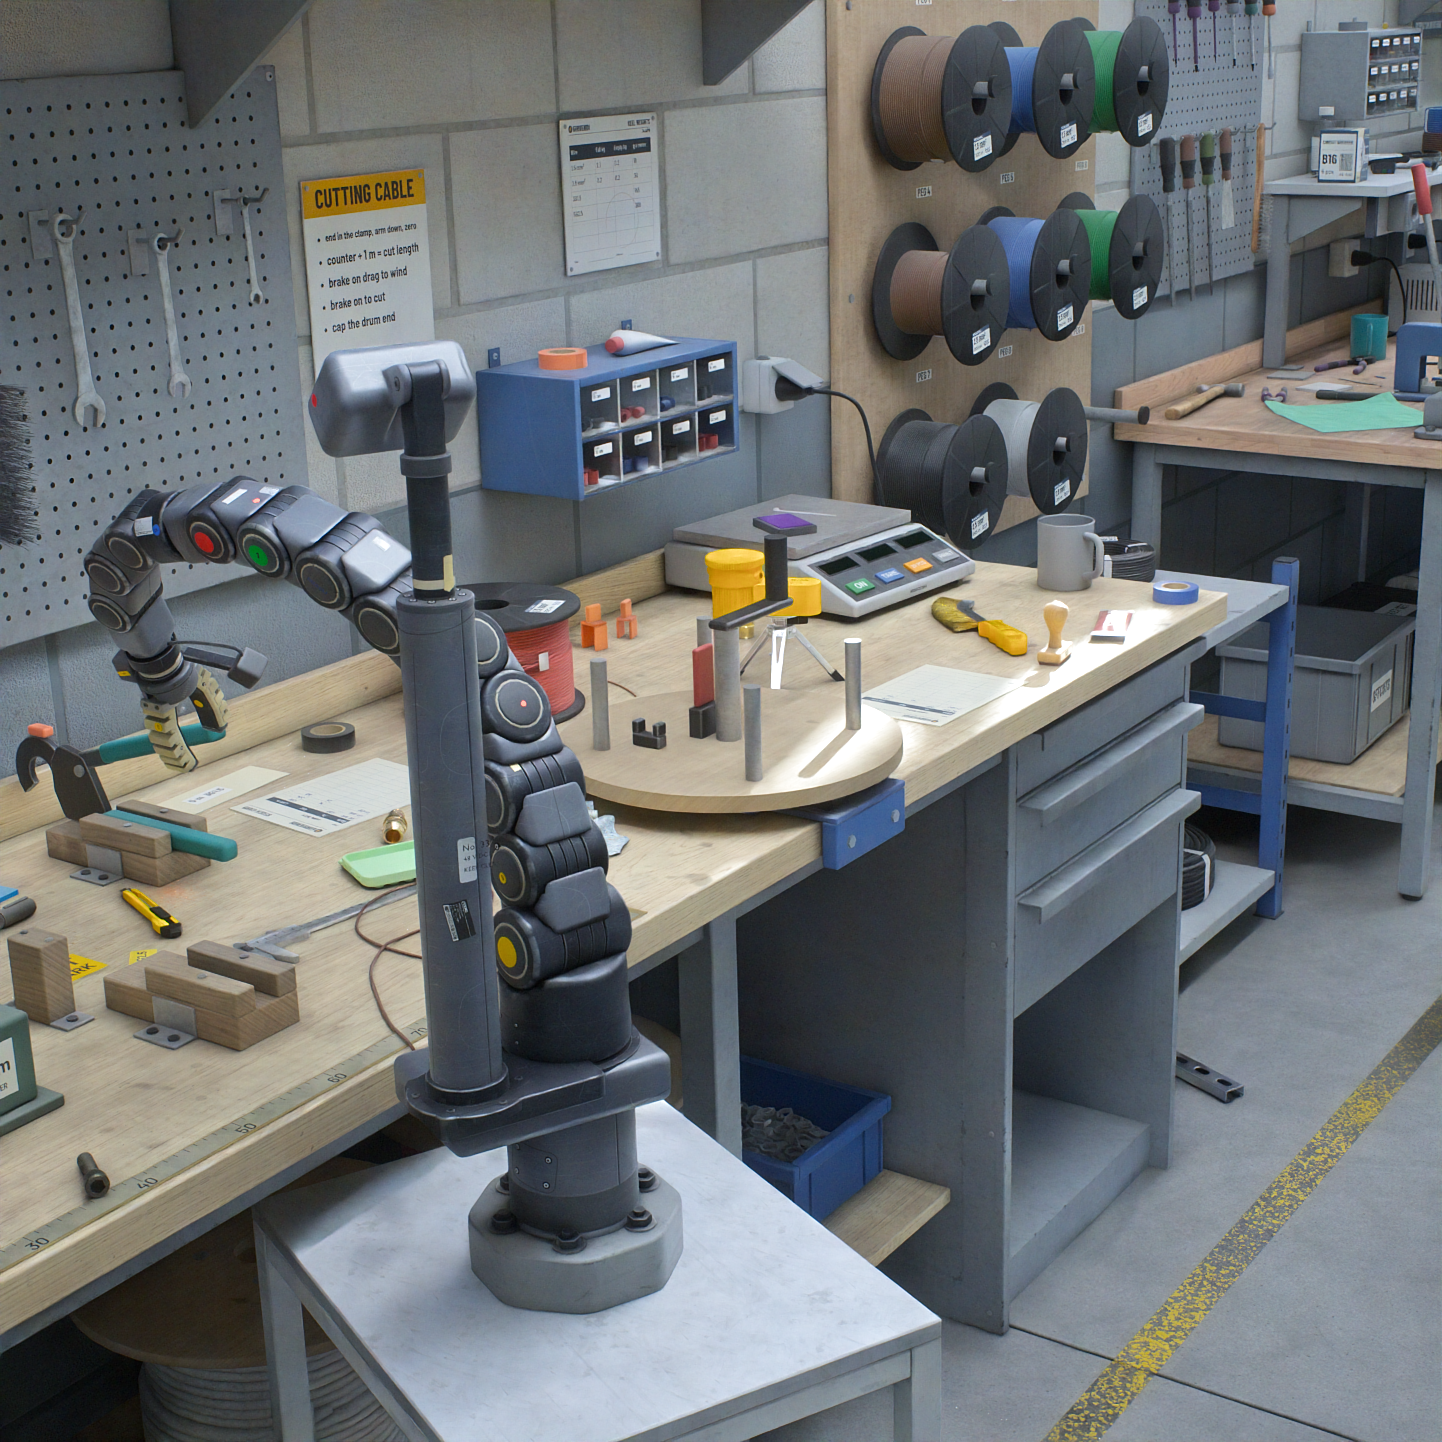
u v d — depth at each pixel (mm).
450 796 1561
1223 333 4915
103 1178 1658
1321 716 4624
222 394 2546
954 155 3489
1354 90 4988
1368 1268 3198
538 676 2698
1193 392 4773
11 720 2394
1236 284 4929
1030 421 3888
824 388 3618
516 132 2915
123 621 1901
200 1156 1716
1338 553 5730
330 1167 2522
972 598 3225
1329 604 5251
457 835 1570
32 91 2277
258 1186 1828
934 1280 3101
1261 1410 2895
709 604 3231
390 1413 1666
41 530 2367
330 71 2630
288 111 2586
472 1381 1636
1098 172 4300
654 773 2395
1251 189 4881
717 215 3303
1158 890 3277
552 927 1669
